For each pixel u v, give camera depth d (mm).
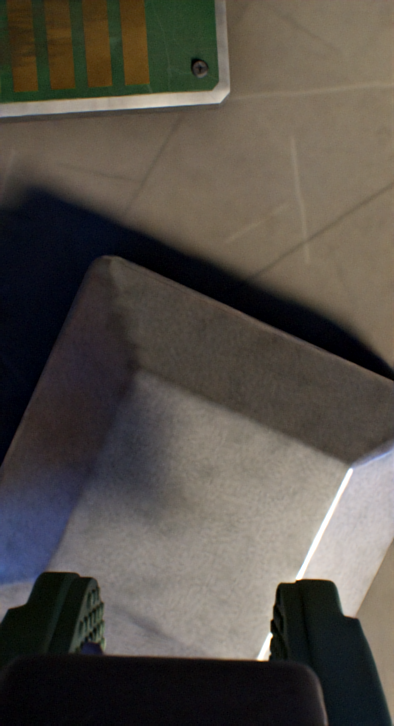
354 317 228
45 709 68
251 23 220
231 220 225
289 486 189
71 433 193
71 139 223
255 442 188
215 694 70
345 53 220
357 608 206
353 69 221
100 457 188
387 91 222
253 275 226
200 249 226
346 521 193
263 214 225
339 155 223
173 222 225
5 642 121
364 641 123
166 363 189
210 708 69
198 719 67
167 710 68
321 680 113
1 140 223
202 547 191
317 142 223
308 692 71
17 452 200
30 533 195
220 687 71
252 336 196
